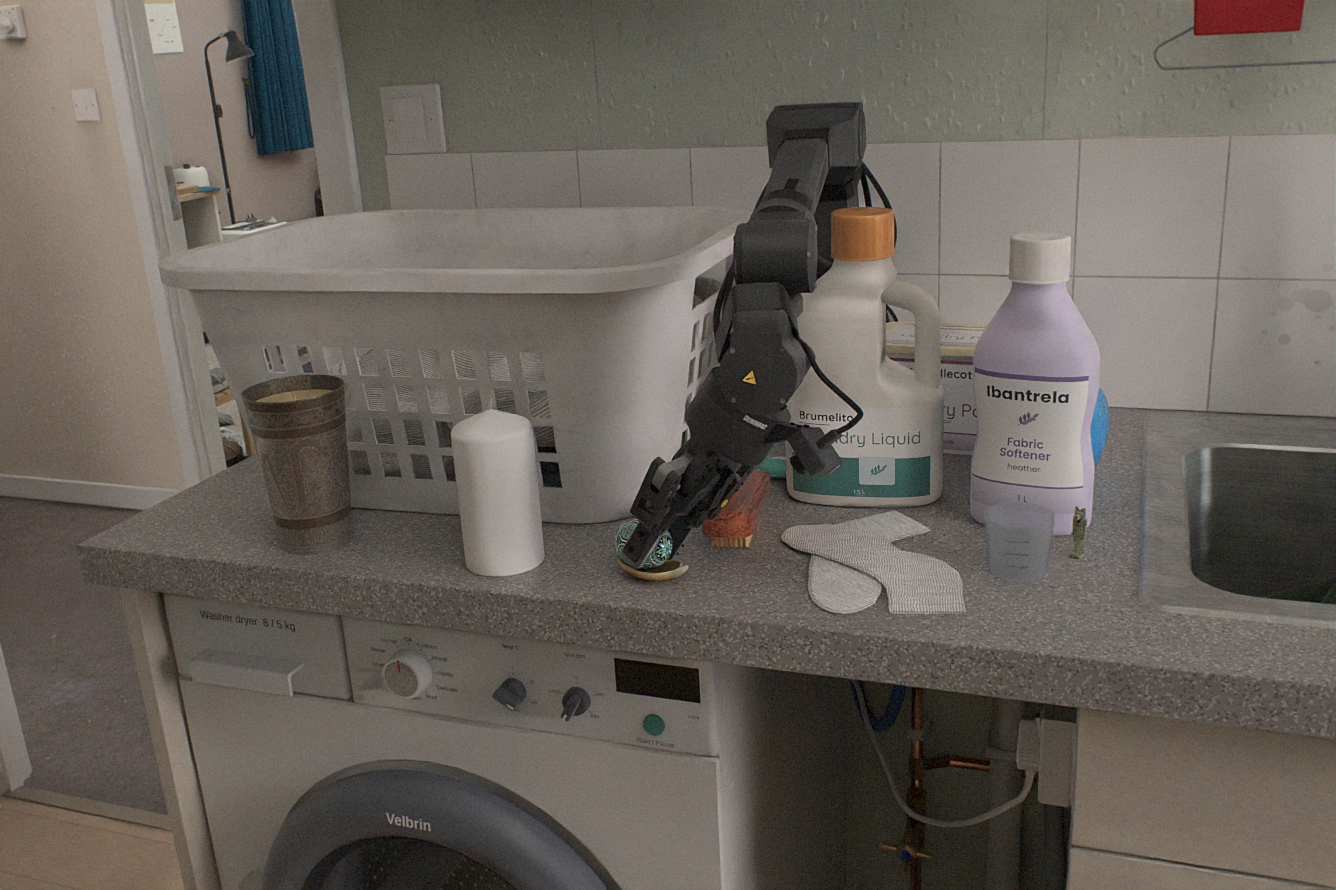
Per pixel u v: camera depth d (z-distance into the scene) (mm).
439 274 1081
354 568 1118
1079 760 961
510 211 1436
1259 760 911
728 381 919
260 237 1370
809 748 1447
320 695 1249
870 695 1670
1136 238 1368
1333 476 1264
